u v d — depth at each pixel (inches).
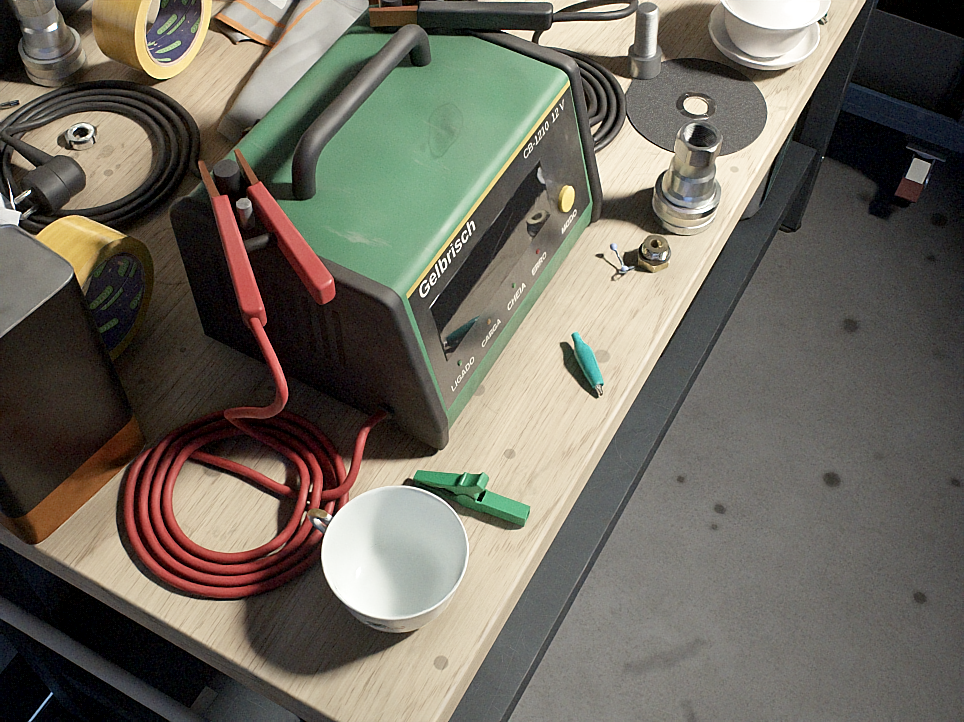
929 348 79.30
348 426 33.54
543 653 59.86
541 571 60.54
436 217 30.23
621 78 42.00
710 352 71.34
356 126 32.08
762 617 68.15
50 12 39.66
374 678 29.35
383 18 33.76
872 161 89.24
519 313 34.66
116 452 31.97
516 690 56.96
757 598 68.82
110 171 39.08
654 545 70.68
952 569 70.05
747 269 72.19
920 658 66.87
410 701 29.03
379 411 32.27
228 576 30.62
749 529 71.38
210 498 32.17
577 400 34.15
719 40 42.38
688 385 68.14
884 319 80.65
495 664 57.68
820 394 77.06
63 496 31.01
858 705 65.27
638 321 35.82
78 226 32.56
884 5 87.23
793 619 68.11
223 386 34.27
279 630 30.03
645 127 40.51
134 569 30.94
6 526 31.38
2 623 52.98
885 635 67.63
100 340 29.03
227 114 40.06
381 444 33.22
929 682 66.07
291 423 33.58
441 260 30.00
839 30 43.70
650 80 41.87
